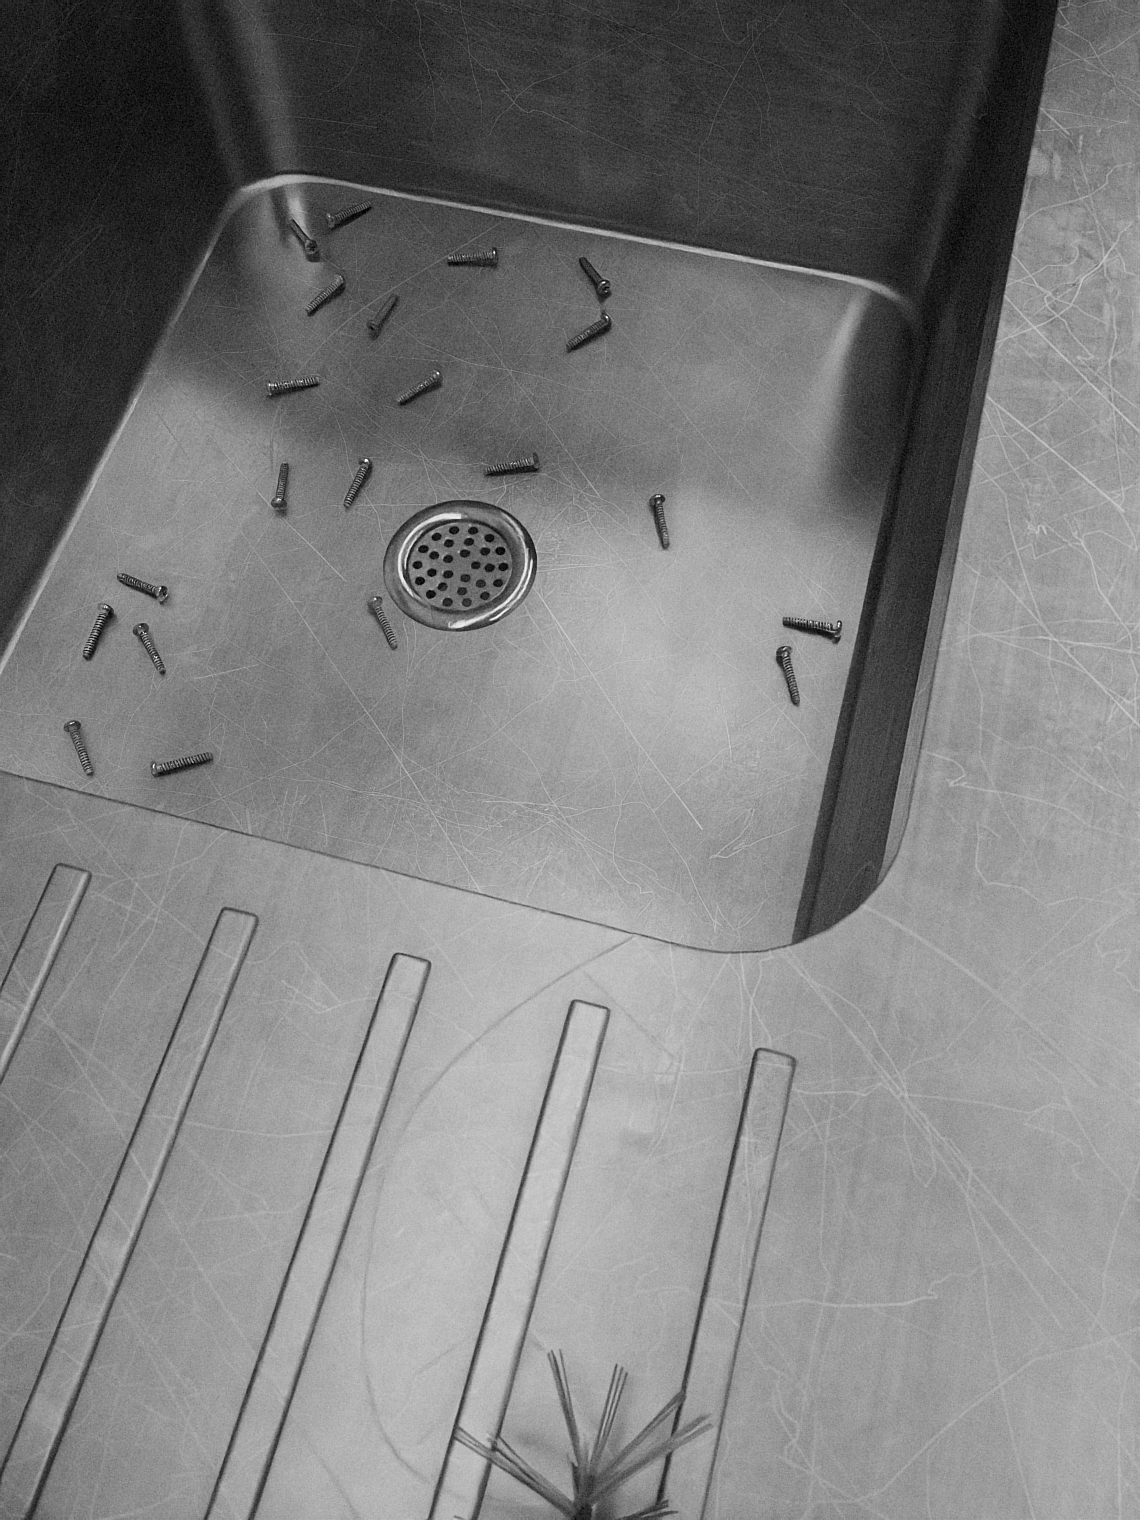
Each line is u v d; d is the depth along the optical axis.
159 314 0.712
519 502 0.667
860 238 0.700
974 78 0.589
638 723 0.616
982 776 0.342
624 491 0.668
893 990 0.320
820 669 0.625
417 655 0.633
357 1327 0.292
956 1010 0.317
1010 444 0.384
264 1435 0.282
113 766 0.613
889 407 0.686
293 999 0.322
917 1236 0.297
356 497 0.671
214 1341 0.292
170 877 0.336
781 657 0.628
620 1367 0.288
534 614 0.641
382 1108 0.310
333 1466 0.281
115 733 0.620
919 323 0.706
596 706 0.620
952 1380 0.285
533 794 0.603
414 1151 0.307
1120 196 0.421
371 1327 0.292
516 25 0.641
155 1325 0.293
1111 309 0.403
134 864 0.337
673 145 0.679
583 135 0.688
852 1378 0.286
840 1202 0.300
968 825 0.336
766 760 0.607
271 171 0.757
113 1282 0.295
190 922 0.331
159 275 0.702
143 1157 0.306
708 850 0.590
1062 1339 0.288
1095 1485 0.277
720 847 0.590
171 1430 0.285
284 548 0.659
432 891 0.333
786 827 0.593
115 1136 0.310
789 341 0.705
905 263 0.698
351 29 0.668
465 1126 0.309
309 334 0.714
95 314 0.652
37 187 0.583
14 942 0.330
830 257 0.717
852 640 0.631
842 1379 0.286
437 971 0.324
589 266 0.723
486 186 0.737
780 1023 0.317
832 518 0.659
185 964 0.326
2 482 0.609
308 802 0.604
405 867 0.590
